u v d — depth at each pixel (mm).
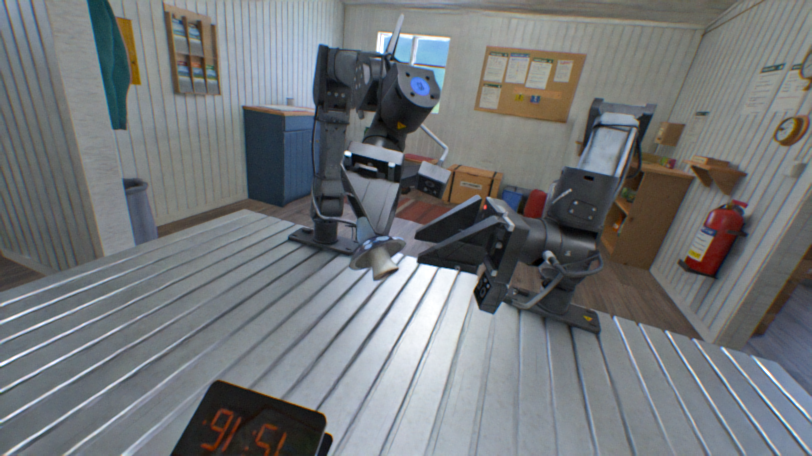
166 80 2283
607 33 3258
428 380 483
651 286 2606
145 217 2010
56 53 1197
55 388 399
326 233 820
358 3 3962
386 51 394
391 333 568
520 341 598
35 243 1727
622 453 416
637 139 487
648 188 2701
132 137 2168
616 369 557
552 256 360
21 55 1277
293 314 595
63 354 444
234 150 2983
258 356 484
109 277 610
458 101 3940
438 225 423
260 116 2920
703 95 2752
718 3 2669
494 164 4023
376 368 492
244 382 440
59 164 1419
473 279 781
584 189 357
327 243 827
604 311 2169
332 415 412
